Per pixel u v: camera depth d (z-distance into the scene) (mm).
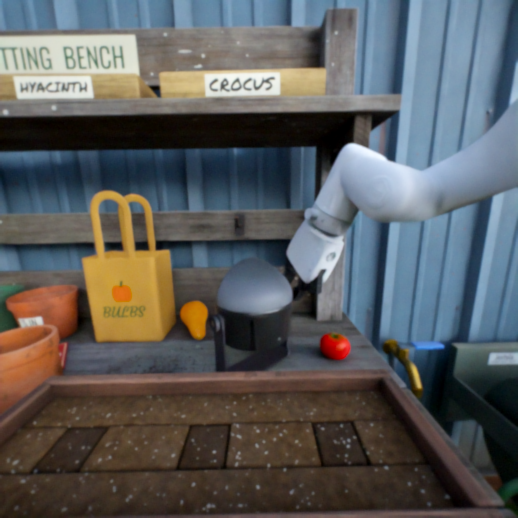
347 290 765
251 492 175
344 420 236
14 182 689
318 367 435
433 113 662
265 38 534
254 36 533
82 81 392
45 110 382
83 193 697
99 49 535
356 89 648
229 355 477
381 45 627
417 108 659
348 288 763
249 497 172
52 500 173
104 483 183
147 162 681
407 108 633
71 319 562
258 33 532
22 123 414
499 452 624
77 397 270
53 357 358
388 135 672
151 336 531
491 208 688
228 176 689
